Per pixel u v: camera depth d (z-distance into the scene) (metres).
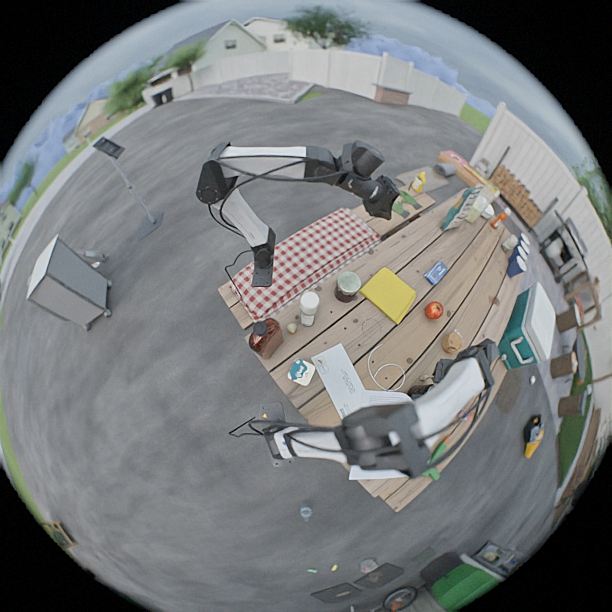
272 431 0.442
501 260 0.798
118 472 0.961
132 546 0.580
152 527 0.789
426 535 0.804
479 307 0.695
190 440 1.150
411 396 0.553
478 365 0.278
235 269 1.589
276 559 0.795
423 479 0.713
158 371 1.307
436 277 0.715
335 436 0.273
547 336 0.589
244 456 1.134
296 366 0.573
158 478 1.009
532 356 0.659
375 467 0.228
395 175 2.105
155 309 1.473
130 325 1.423
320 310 0.684
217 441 1.161
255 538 0.882
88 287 1.176
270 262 0.716
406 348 0.641
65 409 1.073
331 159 0.344
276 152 0.332
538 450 0.881
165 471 1.041
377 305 0.680
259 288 1.027
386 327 0.666
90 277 1.220
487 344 0.338
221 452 1.135
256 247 0.606
